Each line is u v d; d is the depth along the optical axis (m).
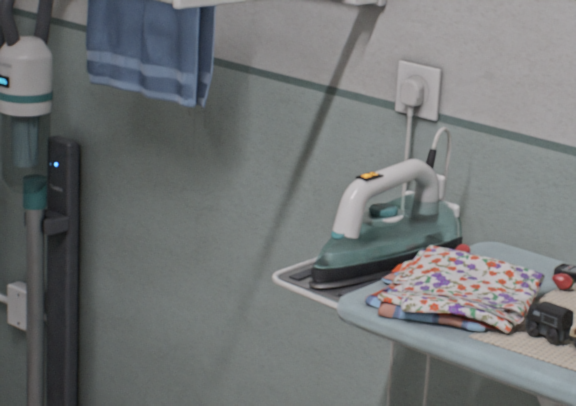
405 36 2.151
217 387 2.557
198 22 2.140
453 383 2.212
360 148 2.246
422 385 2.252
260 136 2.378
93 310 2.741
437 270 1.772
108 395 2.759
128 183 2.610
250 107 2.381
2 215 2.871
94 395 2.786
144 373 2.678
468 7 2.069
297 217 2.358
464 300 1.668
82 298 2.756
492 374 1.593
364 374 2.326
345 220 1.833
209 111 2.444
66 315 2.724
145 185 2.582
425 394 2.136
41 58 2.511
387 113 2.199
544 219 2.051
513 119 2.055
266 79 2.347
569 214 2.023
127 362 2.704
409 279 1.760
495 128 2.077
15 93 2.507
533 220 2.064
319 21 2.253
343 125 2.259
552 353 1.615
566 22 1.971
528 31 2.012
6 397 2.975
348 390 2.355
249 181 2.413
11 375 2.950
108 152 2.630
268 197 2.392
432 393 2.242
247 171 2.412
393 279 1.796
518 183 2.069
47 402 2.810
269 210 2.396
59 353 2.757
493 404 2.170
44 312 2.800
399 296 1.710
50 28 2.672
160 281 2.603
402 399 2.284
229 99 2.409
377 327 1.687
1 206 2.868
